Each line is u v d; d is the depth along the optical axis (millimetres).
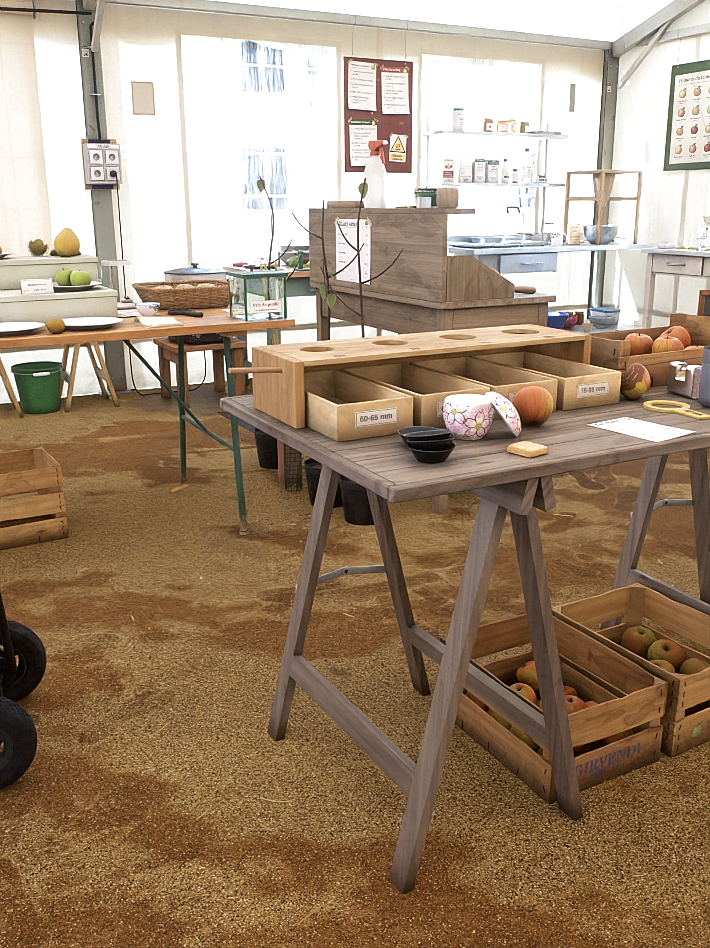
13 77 4963
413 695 2166
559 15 6195
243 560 2992
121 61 5222
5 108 4985
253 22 5513
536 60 6536
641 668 1906
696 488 2468
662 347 2089
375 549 3081
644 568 2905
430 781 1501
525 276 6991
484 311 3274
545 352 1946
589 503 3536
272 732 1997
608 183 6302
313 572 1917
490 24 6191
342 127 5972
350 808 1761
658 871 1586
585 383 1707
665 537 3172
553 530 3248
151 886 1559
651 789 1810
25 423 4890
